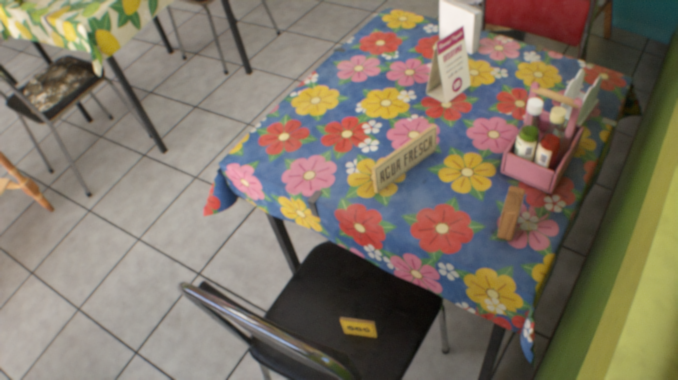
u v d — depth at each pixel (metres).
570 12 1.358
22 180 1.897
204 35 2.735
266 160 1.081
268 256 1.873
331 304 1.226
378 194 1.006
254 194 1.118
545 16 1.412
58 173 2.239
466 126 1.090
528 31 1.481
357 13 2.706
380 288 1.239
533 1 1.392
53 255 1.976
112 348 1.729
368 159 1.057
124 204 2.081
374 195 1.005
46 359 1.726
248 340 1.162
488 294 0.940
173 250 1.926
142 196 2.094
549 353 1.284
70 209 2.103
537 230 0.938
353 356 1.156
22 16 1.692
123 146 2.283
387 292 1.232
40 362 1.721
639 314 0.350
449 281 0.977
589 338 0.528
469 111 1.116
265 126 1.140
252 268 1.852
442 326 1.400
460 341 1.653
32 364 1.720
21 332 1.795
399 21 1.334
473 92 1.150
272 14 2.783
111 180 2.168
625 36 2.473
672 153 0.482
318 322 1.205
